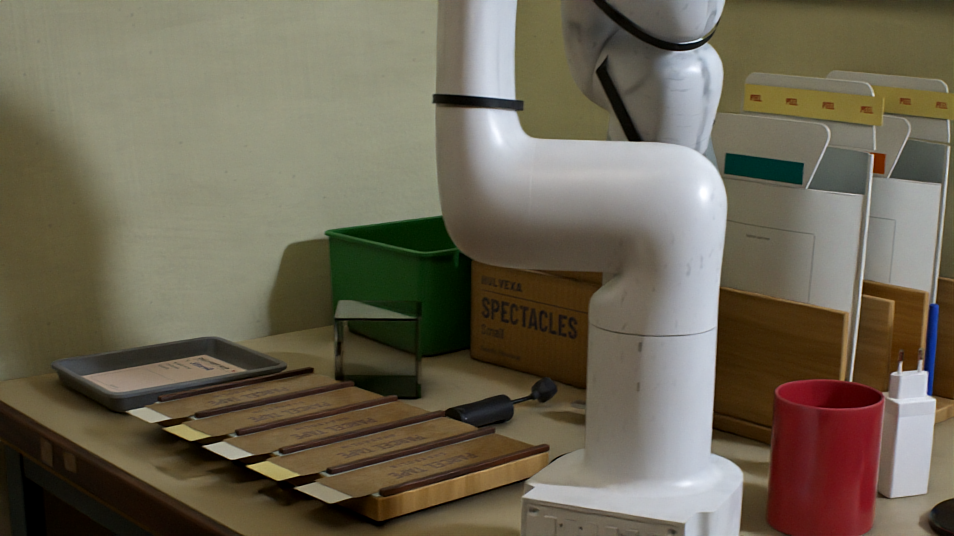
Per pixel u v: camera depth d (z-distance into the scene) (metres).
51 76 1.438
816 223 1.221
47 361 1.481
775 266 1.245
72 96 1.458
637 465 0.904
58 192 1.463
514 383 1.439
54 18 1.430
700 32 1.038
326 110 1.672
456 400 1.378
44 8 1.421
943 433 1.274
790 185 1.228
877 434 1.025
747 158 1.261
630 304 0.890
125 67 1.493
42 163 1.446
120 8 1.479
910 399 1.103
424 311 1.520
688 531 0.861
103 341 1.522
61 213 1.469
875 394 1.055
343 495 1.044
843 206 1.210
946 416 1.311
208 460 1.191
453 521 1.067
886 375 1.236
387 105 1.729
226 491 1.119
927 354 1.204
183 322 1.586
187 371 1.426
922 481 1.113
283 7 1.612
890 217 1.307
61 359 1.408
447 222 0.913
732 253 1.280
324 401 1.276
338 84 1.678
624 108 1.101
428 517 1.074
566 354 1.430
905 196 1.299
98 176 1.492
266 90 1.614
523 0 1.776
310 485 1.063
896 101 1.348
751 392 1.261
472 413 1.271
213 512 1.072
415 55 1.745
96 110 1.479
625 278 0.894
